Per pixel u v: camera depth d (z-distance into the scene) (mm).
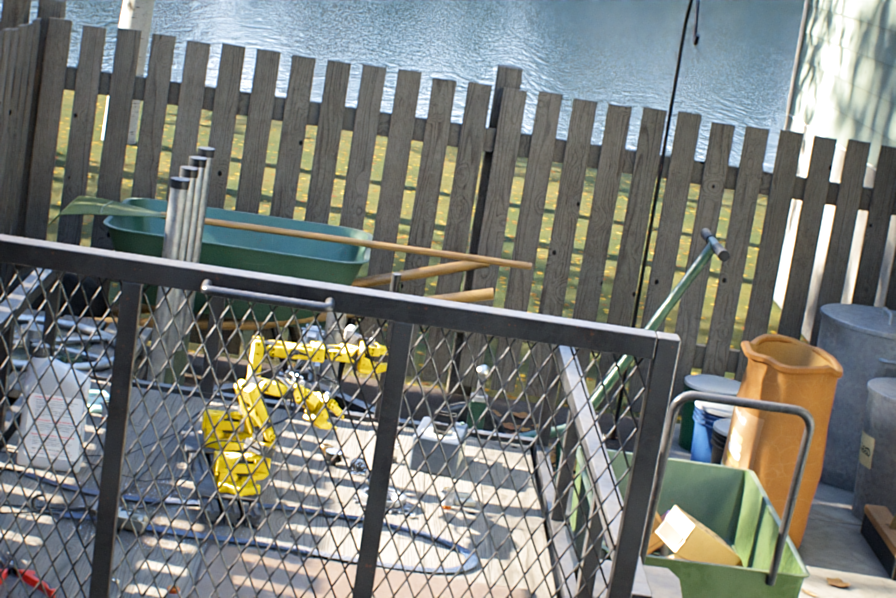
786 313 7045
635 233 6975
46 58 6813
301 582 3593
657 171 6948
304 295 2771
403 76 6847
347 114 6890
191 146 6887
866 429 6302
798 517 5771
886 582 5710
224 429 4235
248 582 3541
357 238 6766
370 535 2855
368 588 2875
